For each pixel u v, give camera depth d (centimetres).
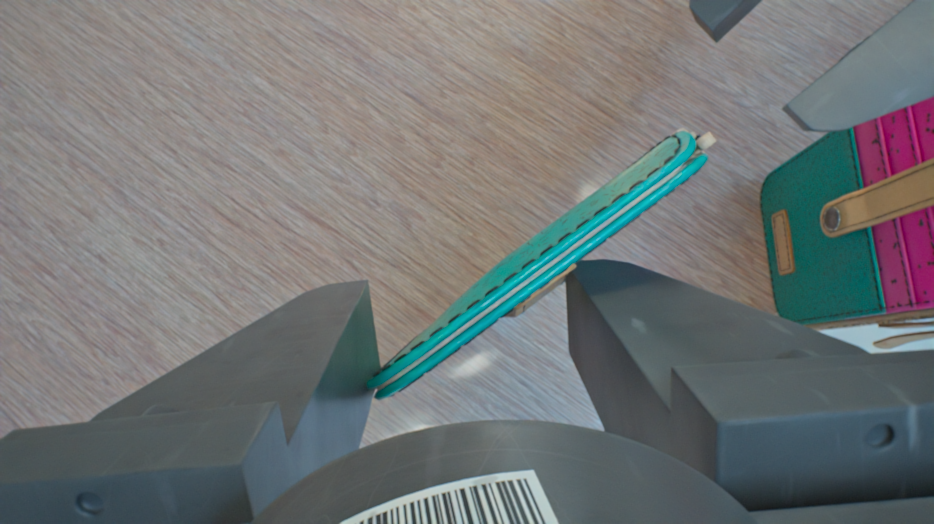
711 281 34.7
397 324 34.6
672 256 35.1
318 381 8.9
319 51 38.3
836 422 5.8
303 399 8.4
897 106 14.5
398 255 35.4
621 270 12.9
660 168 11.7
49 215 36.3
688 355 8.6
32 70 38.4
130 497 5.9
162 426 6.8
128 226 36.1
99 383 34.2
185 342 34.6
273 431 6.8
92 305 35.1
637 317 10.2
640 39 38.1
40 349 34.6
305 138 37.1
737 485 5.9
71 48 38.7
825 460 5.9
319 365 9.5
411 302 34.8
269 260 35.5
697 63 37.6
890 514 5.1
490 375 33.9
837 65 14.9
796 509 5.3
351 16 38.8
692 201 35.8
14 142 37.4
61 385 34.2
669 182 11.6
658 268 35.0
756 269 34.8
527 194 36.1
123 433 6.6
